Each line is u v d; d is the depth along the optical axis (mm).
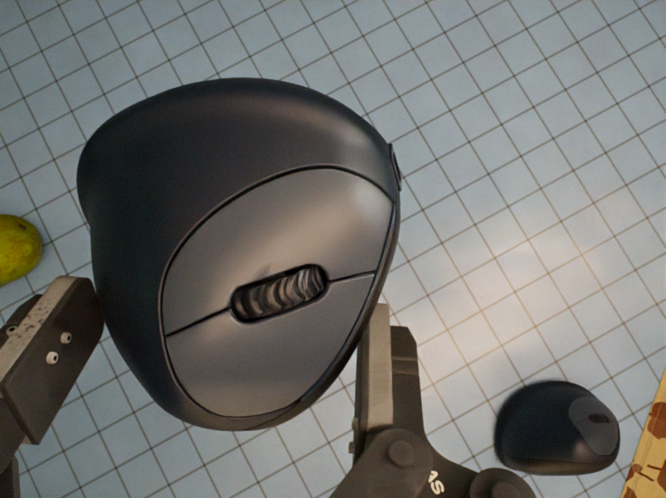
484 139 485
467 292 468
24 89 501
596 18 497
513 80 491
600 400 455
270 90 111
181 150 111
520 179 480
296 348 110
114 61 502
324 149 111
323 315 110
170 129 114
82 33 507
